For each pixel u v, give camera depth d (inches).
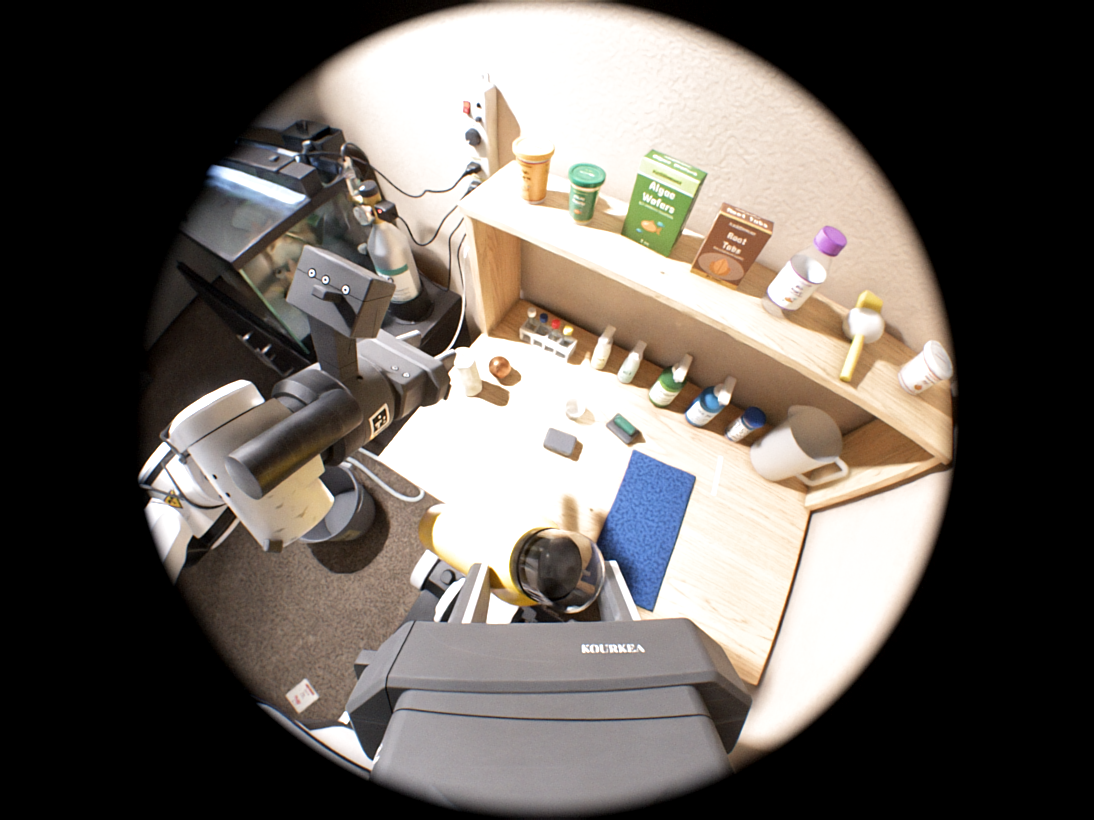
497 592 6.83
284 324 28.67
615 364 33.19
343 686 43.51
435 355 39.08
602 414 30.83
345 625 47.10
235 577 48.18
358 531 49.86
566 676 3.50
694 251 20.65
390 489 55.60
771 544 26.69
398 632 4.20
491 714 3.14
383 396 12.90
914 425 16.37
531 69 18.57
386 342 15.29
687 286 19.30
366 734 3.52
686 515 27.42
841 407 26.02
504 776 2.52
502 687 3.41
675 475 28.47
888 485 21.61
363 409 12.03
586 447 29.41
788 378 26.92
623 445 29.69
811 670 19.24
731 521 27.37
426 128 25.52
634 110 17.96
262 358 41.68
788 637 23.26
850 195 15.39
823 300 19.76
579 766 2.61
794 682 19.95
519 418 30.21
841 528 24.28
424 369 15.02
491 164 24.40
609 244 20.39
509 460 28.54
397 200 34.23
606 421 30.56
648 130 18.49
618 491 27.66
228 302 35.75
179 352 64.79
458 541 8.68
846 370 16.88
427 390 15.53
